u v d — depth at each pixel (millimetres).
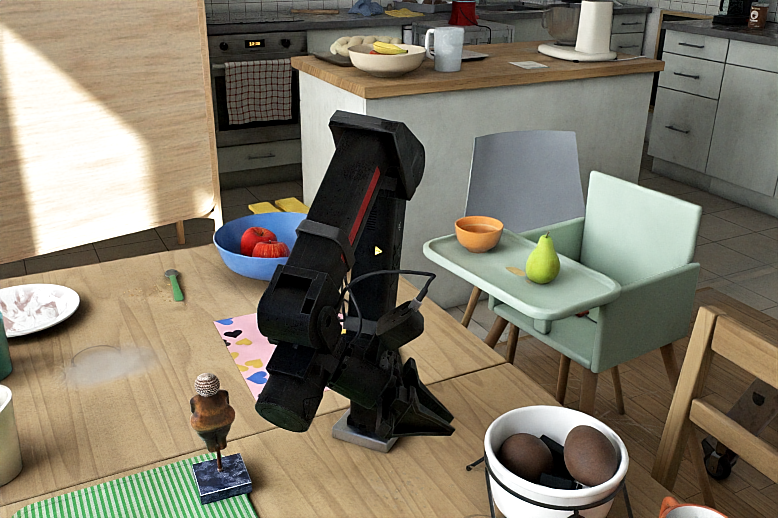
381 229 936
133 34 2750
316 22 4118
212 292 1455
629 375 2590
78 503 918
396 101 2584
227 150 4187
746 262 3488
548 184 2475
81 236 2858
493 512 864
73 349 1255
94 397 1129
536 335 1756
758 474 2128
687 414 1214
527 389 1165
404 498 939
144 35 2777
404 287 1487
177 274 1508
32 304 1390
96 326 1327
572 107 2953
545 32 4889
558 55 3046
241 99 4031
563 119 2954
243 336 1299
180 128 2983
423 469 990
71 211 2803
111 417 1084
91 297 1429
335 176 842
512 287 1552
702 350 1173
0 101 2532
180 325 1334
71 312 1326
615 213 1858
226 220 3888
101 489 941
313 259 792
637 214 1802
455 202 2855
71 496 929
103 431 1054
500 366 1225
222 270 1548
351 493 946
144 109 2864
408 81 2577
